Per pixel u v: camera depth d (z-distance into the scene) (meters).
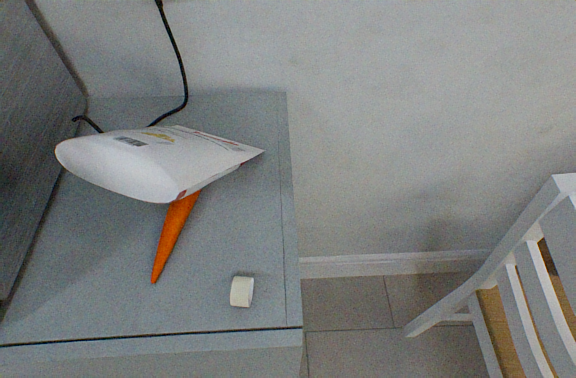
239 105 0.586
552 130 0.743
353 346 1.178
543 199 0.547
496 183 0.890
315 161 0.789
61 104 0.503
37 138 0.450
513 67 0.612
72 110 0.529
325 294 1.278
